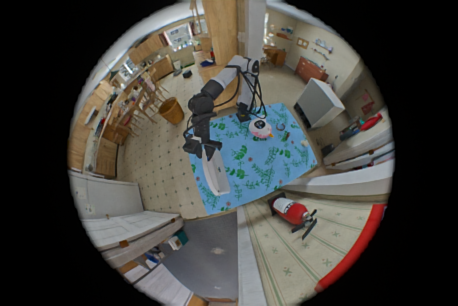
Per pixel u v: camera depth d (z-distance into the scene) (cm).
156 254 43.2
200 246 97.7
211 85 20.9
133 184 111.0
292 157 54.5
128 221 48.2
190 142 26.5
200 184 53.6
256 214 64.7
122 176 133.9
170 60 188.9
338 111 67.1
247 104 47.0
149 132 155.6
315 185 41.1
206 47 88.8
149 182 127.6
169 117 127.0
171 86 196.6
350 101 111.9
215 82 20.8
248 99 43.7
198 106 21.1
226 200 50.6
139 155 143.4
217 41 39.6
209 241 100.6
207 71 71.9
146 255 56.9
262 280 8.5
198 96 20.8
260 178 52.7
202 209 114.9
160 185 125.7
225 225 107.7
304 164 52.7
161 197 120.5
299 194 61.5
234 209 113.2
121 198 70.6
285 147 56.5
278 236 28.8
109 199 44.4
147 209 114.2
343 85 68.8
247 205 97.3
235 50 53.3
